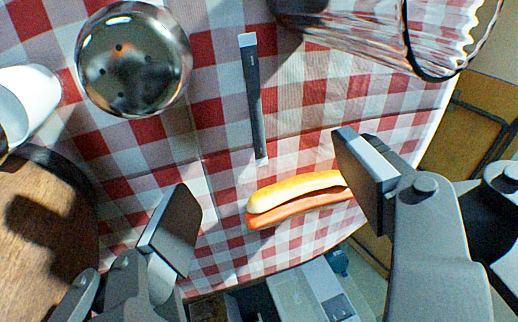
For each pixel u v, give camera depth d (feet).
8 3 0.238
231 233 0.825
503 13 1.570
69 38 0.314
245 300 9.117
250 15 0.383
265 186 0.708
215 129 0.526
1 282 0.191
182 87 0.187
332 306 5.923
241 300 8.951
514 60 1.648
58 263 0.282
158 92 0.170
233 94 0.482
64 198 0.360
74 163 0.468
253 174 0.657
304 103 0.547
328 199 0.658
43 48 0.306
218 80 0.452
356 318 5.243
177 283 0.943
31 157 0.357
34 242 0.256
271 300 10.459
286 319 6.450
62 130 0.411
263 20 0.394
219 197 0.680
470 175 2.540
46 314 0.229
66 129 0.413
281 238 0.954
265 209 0.603
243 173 0.643
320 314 5.868
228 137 0.550
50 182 0.351
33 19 0.271
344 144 0.207
